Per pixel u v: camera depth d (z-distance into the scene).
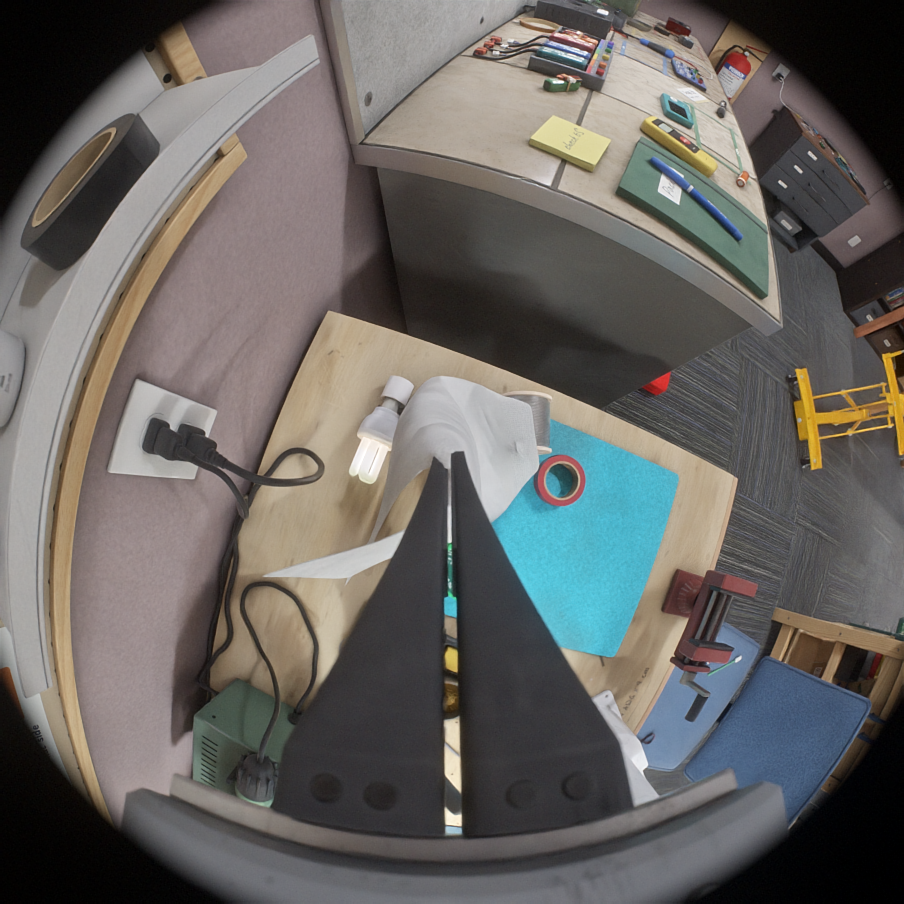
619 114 0.317
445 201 0.358
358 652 0.055
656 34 0.417
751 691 0.609
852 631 0.646
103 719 0.151
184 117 0.064
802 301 1.348
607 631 0.386
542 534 0.397
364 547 0.155
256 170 0.198
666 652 0.389
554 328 0.562
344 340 0.416
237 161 0.150
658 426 1.203
